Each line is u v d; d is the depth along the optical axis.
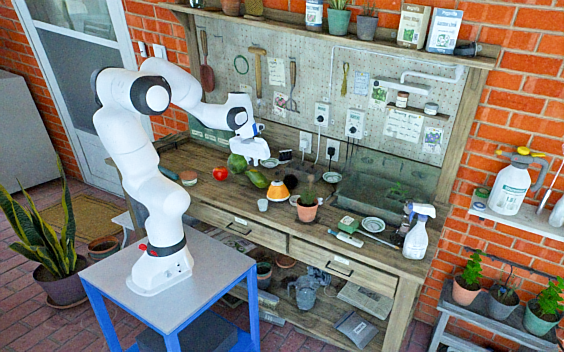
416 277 1.181
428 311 2.042
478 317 1.603
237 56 1.741
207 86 1.891
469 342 1.831
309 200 1.336
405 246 1.235
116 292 1.199
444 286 1.767
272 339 1.902
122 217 2.267
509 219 1.384
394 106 1.462
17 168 2.700
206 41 1.754
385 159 1.428
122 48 2.100
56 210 2.644
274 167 1.739
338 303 1.860
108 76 0.939
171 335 1.111
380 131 1.602
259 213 1.393
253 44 1.616
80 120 2.615
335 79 1.578
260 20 1.521
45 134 2.789
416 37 1.294
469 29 1.307
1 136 2.566
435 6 1.319
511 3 1.225
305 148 1.800
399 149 1.604
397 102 1.452
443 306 1.653
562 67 1.248
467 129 1.426
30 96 2.641
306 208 1.321
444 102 1.425
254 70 1.737
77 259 2.008
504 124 1.405
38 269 1.913
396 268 1.203
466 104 1.383
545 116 1.337
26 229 1.696
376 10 1.337
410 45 1.320
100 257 2.083
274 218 1.375
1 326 1.842
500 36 1.277
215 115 1.313
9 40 2.498
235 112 1.310
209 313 1.627
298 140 1.807
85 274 1.253
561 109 1.303
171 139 1.886
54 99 2.610
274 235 1.406
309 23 1.424
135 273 1.206
